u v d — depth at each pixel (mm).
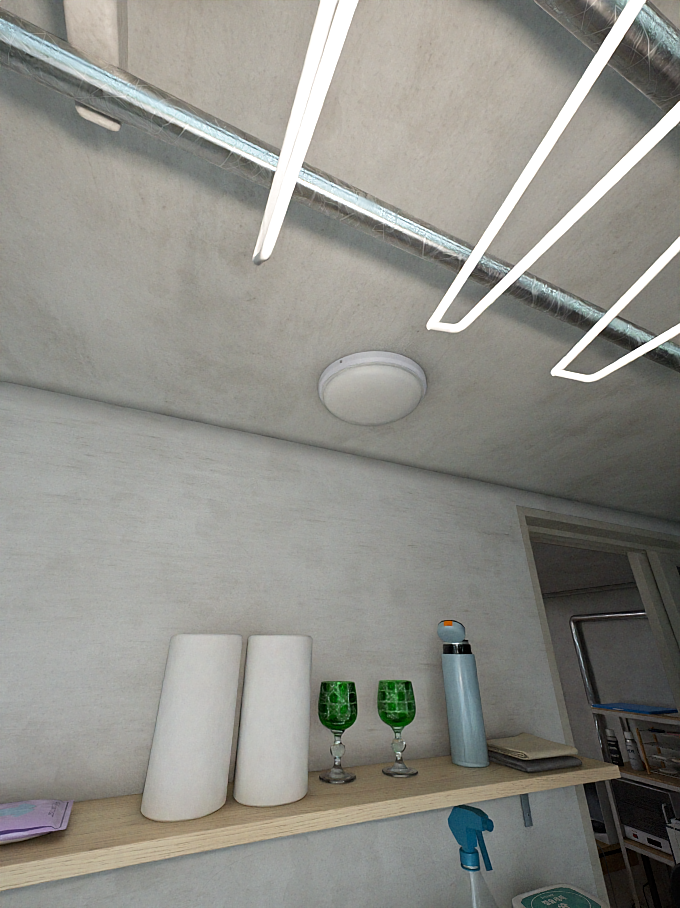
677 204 486
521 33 353
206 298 614
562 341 698
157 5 339
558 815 935
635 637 3043
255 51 363
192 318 652
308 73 93
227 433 969
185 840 502
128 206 488
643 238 525
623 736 2997
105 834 505
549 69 374
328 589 918
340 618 903
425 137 422
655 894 2617
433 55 365
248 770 610
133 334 685
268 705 641
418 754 856
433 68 373
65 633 689
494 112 403
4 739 610
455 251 291
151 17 345
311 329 673
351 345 708
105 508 792
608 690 3144
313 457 1045
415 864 773
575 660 3416
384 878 743
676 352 392
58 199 482
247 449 974
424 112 403
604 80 382
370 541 1016
